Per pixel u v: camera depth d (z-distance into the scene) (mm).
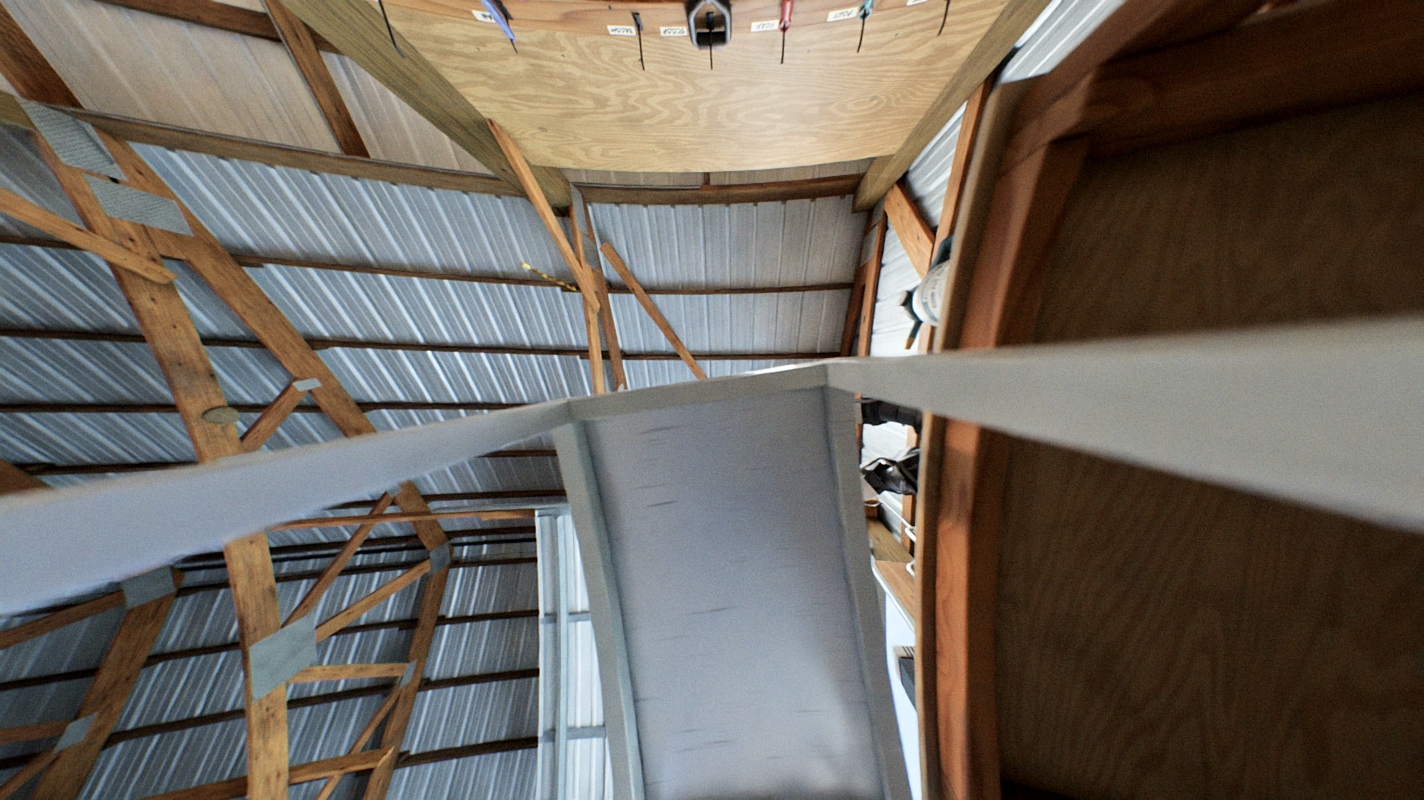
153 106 2682
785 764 593
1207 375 106
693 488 518
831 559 529
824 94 1467
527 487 4064
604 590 517
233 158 2731
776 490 513
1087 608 566
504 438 347
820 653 559
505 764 4187
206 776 4347
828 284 2838
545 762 3157
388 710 4325
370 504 4092
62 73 2678
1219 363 104
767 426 494
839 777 591
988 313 451
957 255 485
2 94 2414
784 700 576
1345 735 575
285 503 211
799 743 586
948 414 202
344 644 4436
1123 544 546
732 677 574
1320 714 573
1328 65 382
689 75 1366
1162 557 546
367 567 4541
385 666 3887
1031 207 414
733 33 1186
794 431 494
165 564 4426
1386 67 403
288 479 212
